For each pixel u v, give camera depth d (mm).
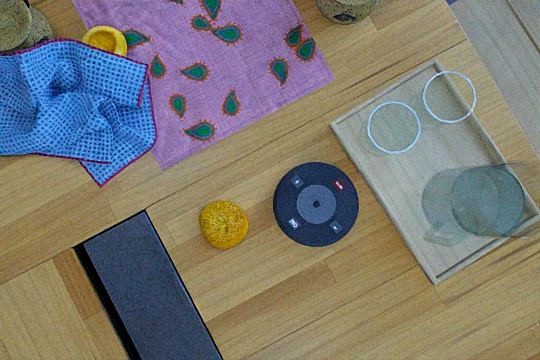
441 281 770
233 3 823
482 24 1111
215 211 766
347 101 812
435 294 789
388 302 788
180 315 788
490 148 789
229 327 786
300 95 812
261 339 785
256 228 797
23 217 800
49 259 795
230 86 813
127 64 784
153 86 814
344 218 765
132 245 796
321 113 810
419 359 781
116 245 796
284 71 815
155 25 821
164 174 804
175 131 808
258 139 808
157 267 793
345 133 800
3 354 784
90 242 797
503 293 788
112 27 796
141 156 803
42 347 785
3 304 790
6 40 734
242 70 815
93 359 783
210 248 795
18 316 789
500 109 810
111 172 802
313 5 823
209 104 811
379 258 793
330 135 808
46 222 799
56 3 825
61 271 793
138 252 795
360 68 815
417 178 794
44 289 792
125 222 799
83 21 822
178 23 821
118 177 804
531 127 1094
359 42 819
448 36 819
